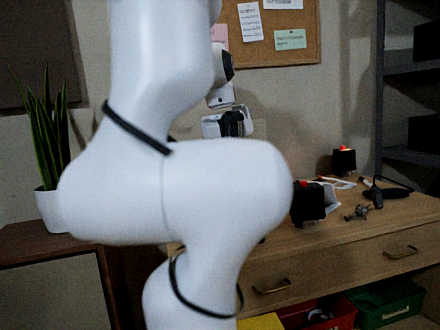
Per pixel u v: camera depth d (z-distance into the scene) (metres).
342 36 1.226
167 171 0.276
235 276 0.316
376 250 0.806
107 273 0.794
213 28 1.078
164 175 0.274
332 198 0.934
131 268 1.184
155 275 0.341
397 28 1.284
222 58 0.745
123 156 0.276
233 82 1.148
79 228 0.290
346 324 0.925
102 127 0.290
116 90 0.286
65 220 0.290
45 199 0.815
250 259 0.696
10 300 0.725
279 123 1.227
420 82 1.367
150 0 0.270
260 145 0.293
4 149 0.994
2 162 1.000
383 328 0.957
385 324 0.960
